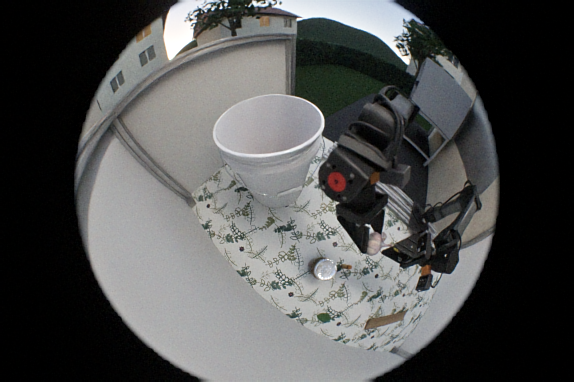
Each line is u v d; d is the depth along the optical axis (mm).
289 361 91
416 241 187
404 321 207
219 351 57
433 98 751
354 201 225
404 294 314
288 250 487
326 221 542
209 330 94
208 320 117
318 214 558
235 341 103
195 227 443
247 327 168
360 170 134
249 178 345
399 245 194
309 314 347
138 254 97
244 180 385
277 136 548
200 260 291
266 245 496
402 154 1734
